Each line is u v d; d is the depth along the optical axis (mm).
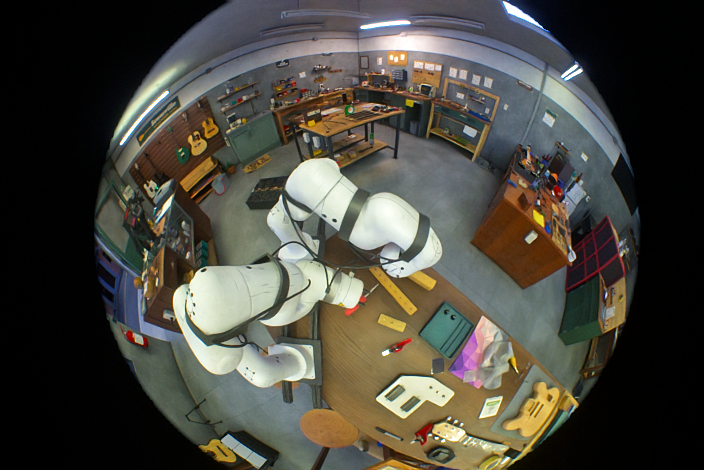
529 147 1694
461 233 1769
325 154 2384
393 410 345
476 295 1368
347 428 406
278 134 2847
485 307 1289
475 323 528
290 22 815
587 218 1061
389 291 617
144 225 427
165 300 494
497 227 1301
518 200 1046
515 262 1292
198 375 718
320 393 391
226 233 1836
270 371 242
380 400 372
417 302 599
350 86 3460
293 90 2521
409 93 2641
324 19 1017
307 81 2649
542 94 875
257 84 1948
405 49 2006
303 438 595
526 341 984
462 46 1259
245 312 144
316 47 1999
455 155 2748
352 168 2443
